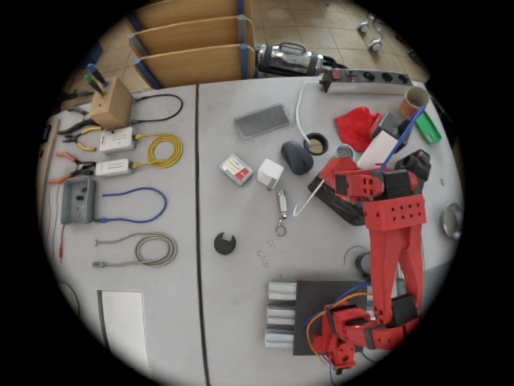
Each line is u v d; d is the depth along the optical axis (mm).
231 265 429
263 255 434
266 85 554
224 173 485
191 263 431
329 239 440
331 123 518
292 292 389
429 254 423
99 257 434
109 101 444
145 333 390
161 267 429
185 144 508
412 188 172
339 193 228
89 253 437
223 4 449
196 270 427
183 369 369
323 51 1545
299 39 1585
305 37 1593
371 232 185
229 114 529
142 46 488
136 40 455
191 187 477
